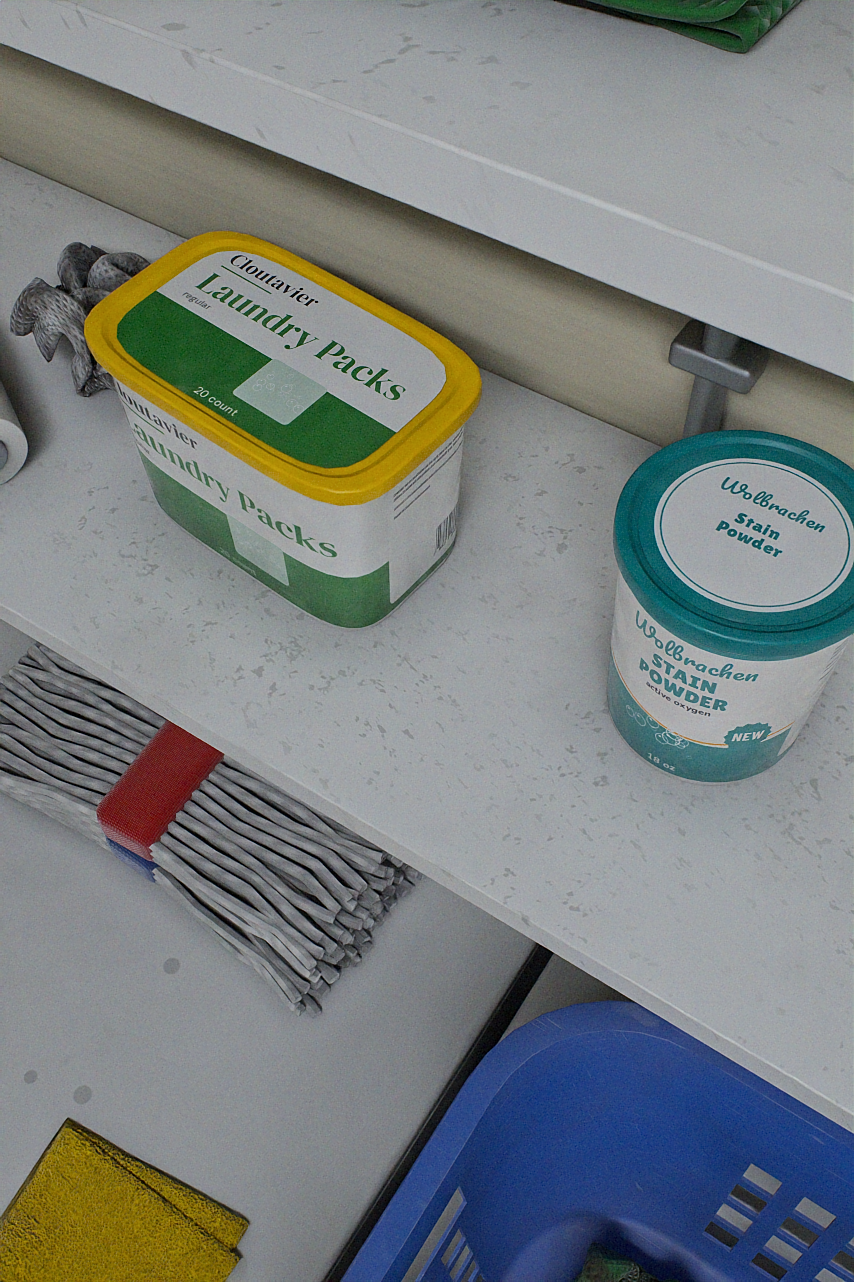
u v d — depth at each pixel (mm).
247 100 285
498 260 673
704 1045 721
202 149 745
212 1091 947
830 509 507
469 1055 981
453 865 560
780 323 246
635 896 550
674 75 274
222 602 645
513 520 672
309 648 628
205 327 590
